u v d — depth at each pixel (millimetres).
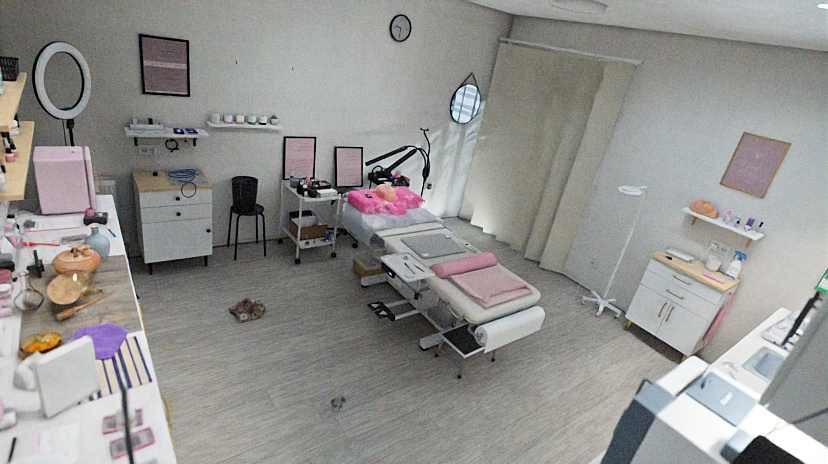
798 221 3236
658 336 3793
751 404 1336
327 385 2801
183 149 3571
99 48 2998
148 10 3070
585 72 4249
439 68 4787
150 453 1265
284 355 2974
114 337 1640
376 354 3154
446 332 3197
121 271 2027
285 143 4076
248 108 3766
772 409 1008
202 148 3680
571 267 4850
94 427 1305
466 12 4684
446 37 4669
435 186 5525
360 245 4670
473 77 5132
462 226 5688
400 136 4865
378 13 4100
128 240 3563
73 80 2987
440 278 3019
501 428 2739
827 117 3045
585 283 4731
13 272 1806
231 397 2577
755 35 2979
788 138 3230
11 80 2021
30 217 2307
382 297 3841
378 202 3782
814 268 3190
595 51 4358
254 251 4153
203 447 2258
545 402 3021
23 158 1882
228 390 2620
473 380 3091
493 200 5391
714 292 3407
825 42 2671
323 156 4398
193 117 3538
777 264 3366
